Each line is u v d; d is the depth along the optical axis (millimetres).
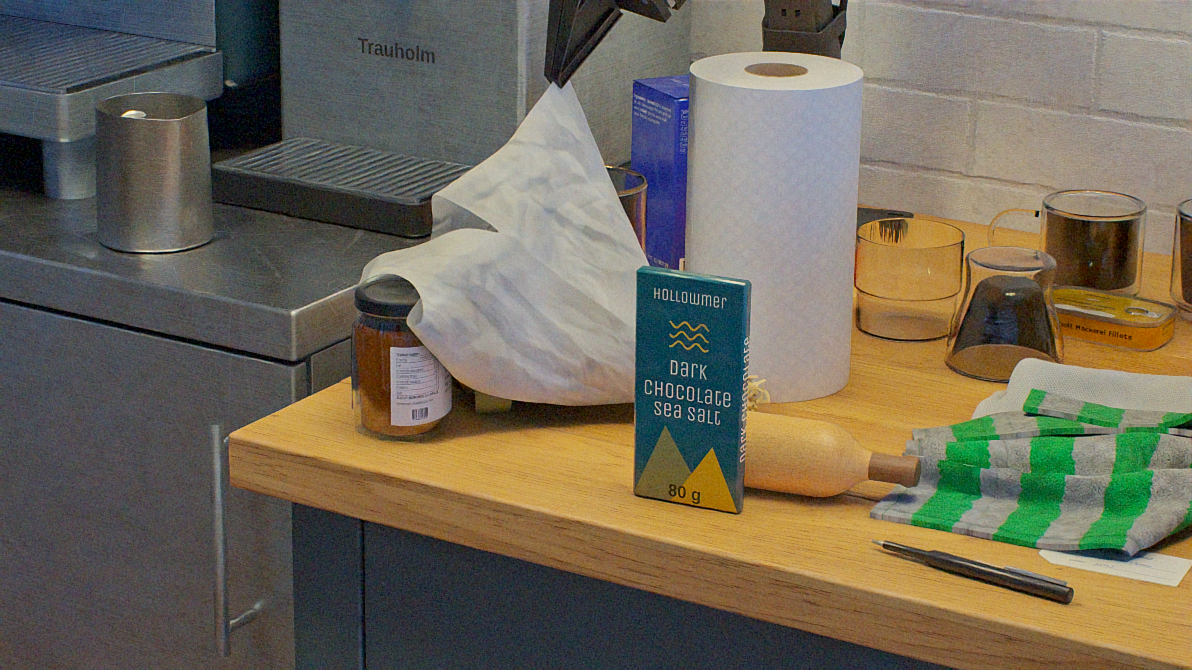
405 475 1790
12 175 2347
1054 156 2347
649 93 2144
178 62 2396
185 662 2146
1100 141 2322
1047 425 1794
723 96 1880
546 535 1740
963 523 1712
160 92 2175
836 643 1682
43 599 2211
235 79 2378
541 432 1871
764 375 1929
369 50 2308
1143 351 2059
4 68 2279
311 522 1881
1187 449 1766
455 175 2246
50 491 2174
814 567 1652
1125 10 2279
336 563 1879
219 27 2363
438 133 2294
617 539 1711
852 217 1931
